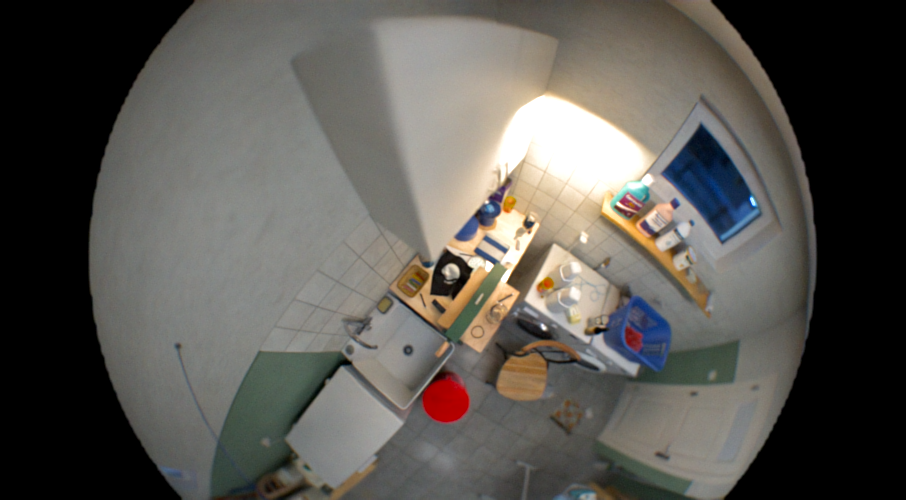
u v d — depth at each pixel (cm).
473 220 129.1
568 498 49.0
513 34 21.8
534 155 96.7
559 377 164.4
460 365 175.4
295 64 17.3
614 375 156.6
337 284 74.3
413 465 125.1
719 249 42.1
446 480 116.6
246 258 33.0
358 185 50.6
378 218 65.6
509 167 78.0
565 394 155.3
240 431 35.1
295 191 38.5
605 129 58.4
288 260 46.7
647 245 66.6
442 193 43.2
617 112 48.4
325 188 46.5
